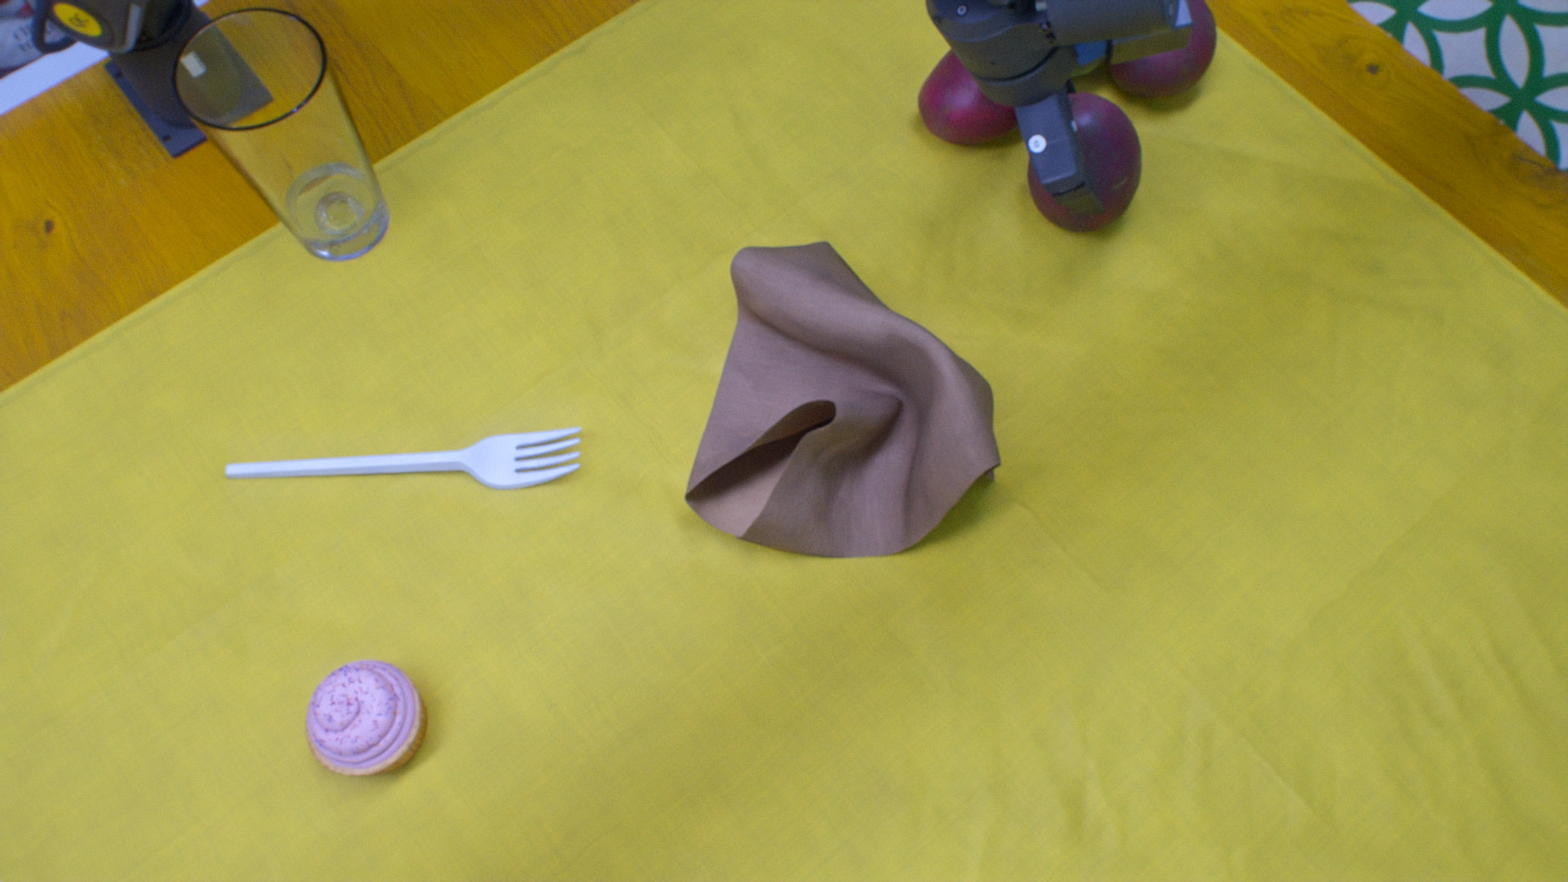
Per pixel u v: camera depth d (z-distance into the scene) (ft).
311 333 2.498
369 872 2.080
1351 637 2.273
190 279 2.545
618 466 2.390
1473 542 2.353
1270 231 2.634
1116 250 2.609
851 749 2.176
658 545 2.326
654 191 2.652
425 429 2.415
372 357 2.478
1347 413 2.460
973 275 2.578
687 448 2.408
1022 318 2.538
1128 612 2.286
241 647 2.234
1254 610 2.291
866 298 2.350
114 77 2.734
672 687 2.216
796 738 2.183
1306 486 2.395
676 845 2.106
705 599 2.284
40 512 2.333
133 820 2.108
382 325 2.508
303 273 2.555
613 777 2.150
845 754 2.173
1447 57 2.773
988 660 2.245
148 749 2.157
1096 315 2.543
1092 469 2.403
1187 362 2.502
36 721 2.174
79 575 2.284
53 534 2.315
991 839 2.118
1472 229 2.646
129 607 2.260
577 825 2.117
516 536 2.328
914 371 2.277
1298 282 2.583
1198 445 2.427
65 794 2.124
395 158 2.676
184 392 2.440
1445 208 2.668
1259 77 2.803
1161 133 2.735
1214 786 2.160
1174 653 2.256
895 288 2.562
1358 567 2.329
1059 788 2.154
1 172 2.648
